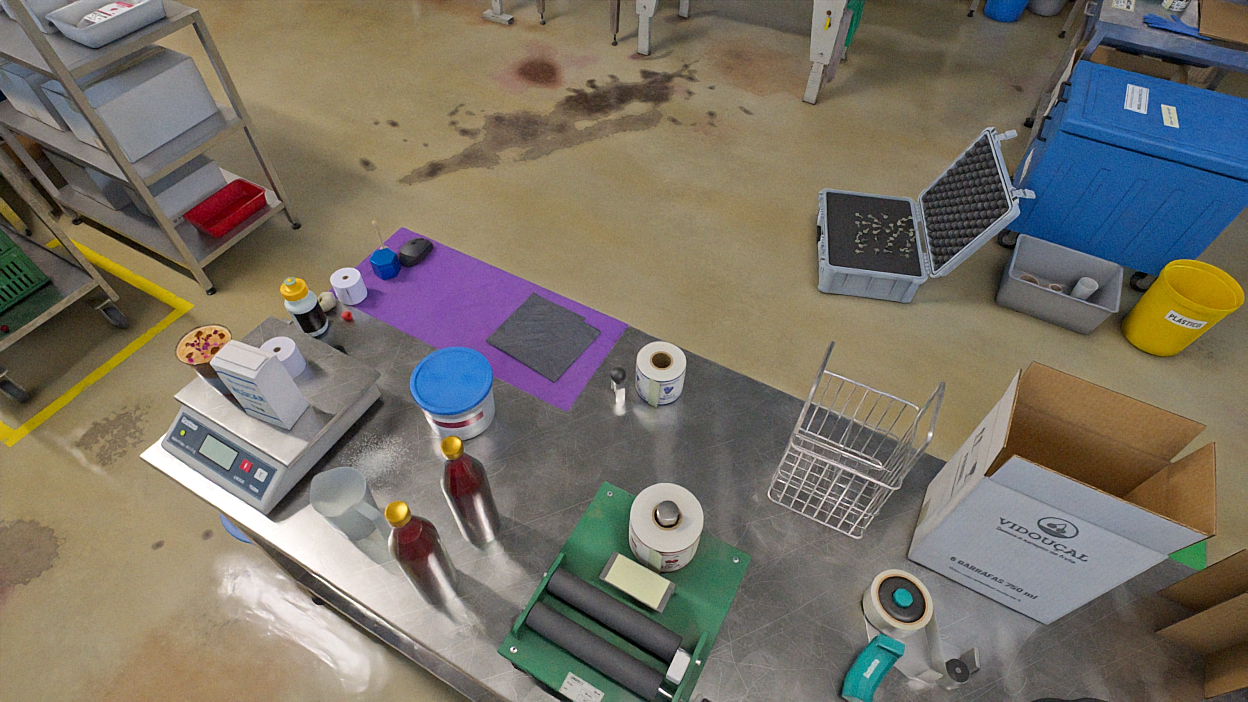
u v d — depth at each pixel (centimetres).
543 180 323.3
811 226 304.7
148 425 234.4
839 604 112.4
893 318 270.2
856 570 116.0
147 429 233.4
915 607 107.0
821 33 339.4
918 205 289.3
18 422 234.5
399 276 159.1
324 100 364.6
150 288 275.3
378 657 187.9
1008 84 383.8
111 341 257.7
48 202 308.4
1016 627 110.4
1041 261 280.7
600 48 404.0
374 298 154.6
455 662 105.9
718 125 354.4
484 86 375.6
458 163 330.9
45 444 229.2
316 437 121.0
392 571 114.9
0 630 191.3
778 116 360.5
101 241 292.6
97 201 284.3
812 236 300.5
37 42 190.4
